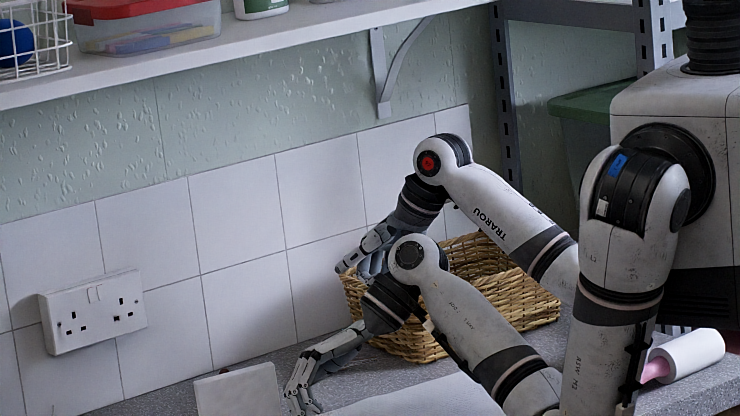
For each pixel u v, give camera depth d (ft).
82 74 7.335
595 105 9.375
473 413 7.929
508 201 7.910
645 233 6.105
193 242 8.645
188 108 8.543
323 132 9.010
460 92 9.476
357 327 7.229
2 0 7.921
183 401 8.462
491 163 9.670
